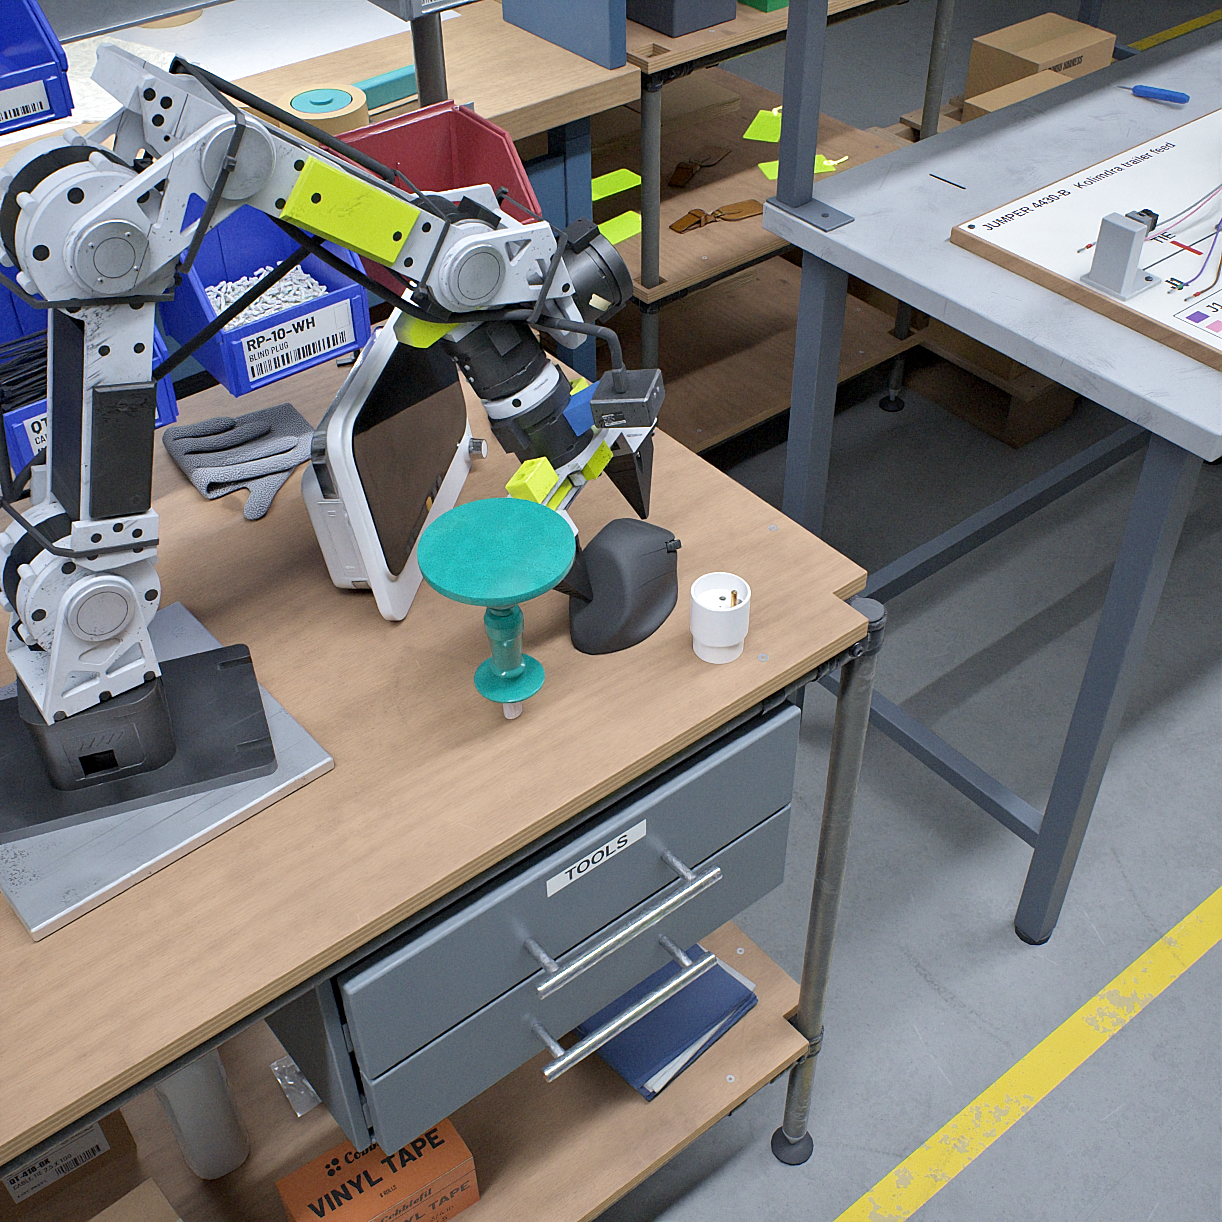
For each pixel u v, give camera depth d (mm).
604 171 2528
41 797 954
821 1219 1632
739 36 2051
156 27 2094
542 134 2580
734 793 1119
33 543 876
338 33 2068
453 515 956
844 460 2715
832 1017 1826
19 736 996
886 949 1901
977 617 2383
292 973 880
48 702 901
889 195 1659
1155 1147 1689
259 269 1260
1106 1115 1720
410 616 1116
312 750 995
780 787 1162
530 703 1043
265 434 1294
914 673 2287
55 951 890
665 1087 1462
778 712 1116
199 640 1081
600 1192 1380
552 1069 1080
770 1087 1755
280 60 1995
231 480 1226
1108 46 3537
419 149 1313
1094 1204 1639
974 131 1786
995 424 2768
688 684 1055
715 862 1159
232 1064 1489
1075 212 1581
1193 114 1815
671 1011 1493
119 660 941
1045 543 2523
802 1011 1494
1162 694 2243
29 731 926
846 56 4202
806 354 1751
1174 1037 1797
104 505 850
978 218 1574
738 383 2618
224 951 888
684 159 2559
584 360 2254
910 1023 1818
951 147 1752
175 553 1178
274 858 941
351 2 2163
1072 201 1601
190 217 1205
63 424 854
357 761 1004
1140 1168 1670
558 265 957
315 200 825
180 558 1173
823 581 1139
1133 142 1756
